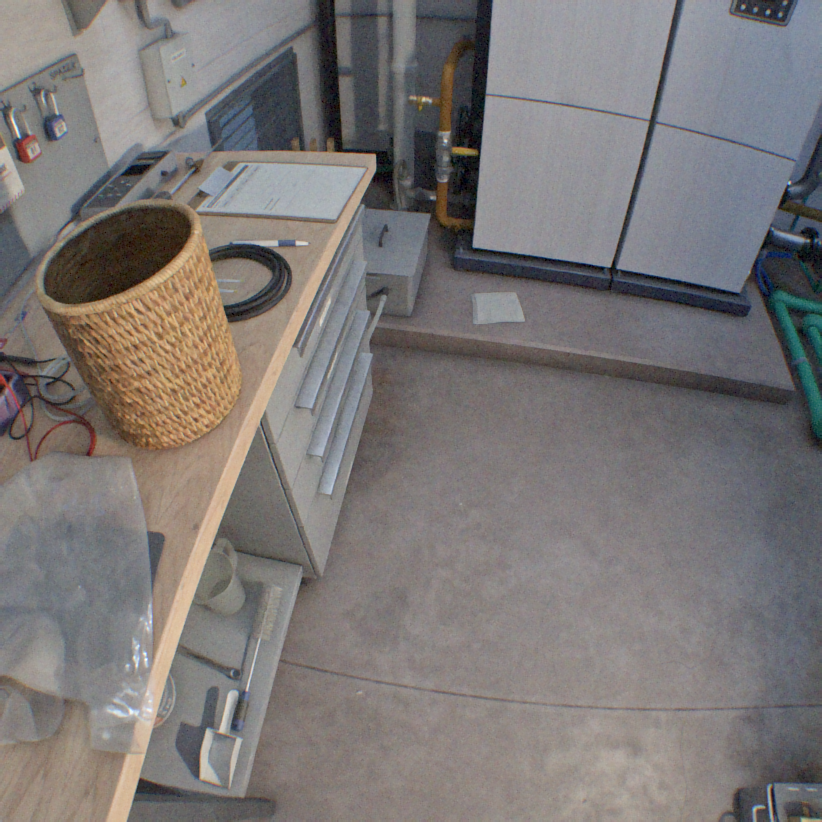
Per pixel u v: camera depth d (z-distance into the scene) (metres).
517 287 2.111
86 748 0.419
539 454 1.748
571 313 2.023
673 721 1.210
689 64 1.372
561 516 1.609
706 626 1.375
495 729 1.227
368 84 2.416
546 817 1.074
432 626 1.401
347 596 1.450
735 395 1.912
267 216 0.977
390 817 1.081
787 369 1.877
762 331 2.009
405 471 1.706
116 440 0.660
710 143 1.561
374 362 1.993
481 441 1.778
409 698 1.278
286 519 1.129
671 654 1.331
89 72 0.894
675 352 1.910
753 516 1.594
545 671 1.320
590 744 1.190
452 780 1.144
